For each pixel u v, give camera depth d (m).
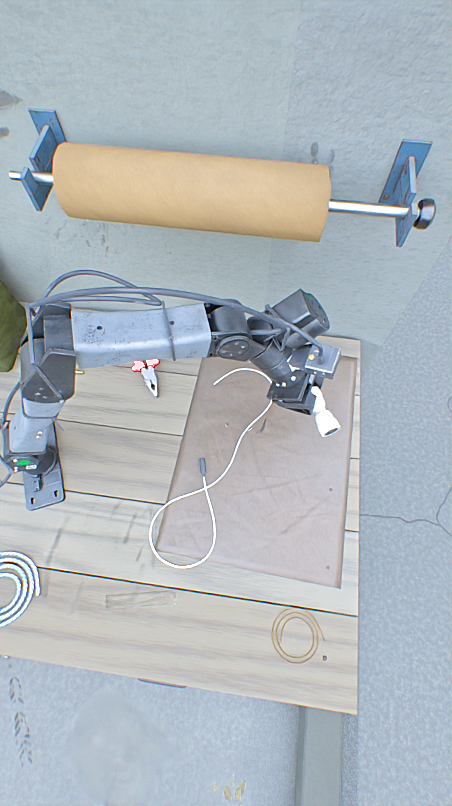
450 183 0.589
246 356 0.565
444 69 0.467
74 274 0.553
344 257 0.745
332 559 0.760
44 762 1.275
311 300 0.564
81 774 1.263
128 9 0.457
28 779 1.259
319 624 0.718
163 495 0.811
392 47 0.455
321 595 0.737
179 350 0.519
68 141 0.612
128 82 0.526
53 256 0.853
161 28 0.468
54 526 0.788
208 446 0.849
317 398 0.724
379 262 0.744
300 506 0.799
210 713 1.323
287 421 0.872
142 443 0.855
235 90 0.517
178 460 0.838
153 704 1.334
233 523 0.787
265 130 0.557
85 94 0.547
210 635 0.712
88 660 0.698
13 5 0.468
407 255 0.721
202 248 0.773
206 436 0.859
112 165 0.522
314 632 0.713
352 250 0.727
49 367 0.474
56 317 0.496
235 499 0.805
